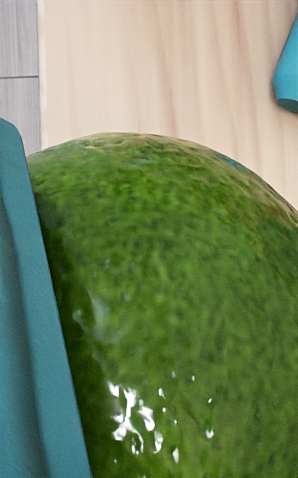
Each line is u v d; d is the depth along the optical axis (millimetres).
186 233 80
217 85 324
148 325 74
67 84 325
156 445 72
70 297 75
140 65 325
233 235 82
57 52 326
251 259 81
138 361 73
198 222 81
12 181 65
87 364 73
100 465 72
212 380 74
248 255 81
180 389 73
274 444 75
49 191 85
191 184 85
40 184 86
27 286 52
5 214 58
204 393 73
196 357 74
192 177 87
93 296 75
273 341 77
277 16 326
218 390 74
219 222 82
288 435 76
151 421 72
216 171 90
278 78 307
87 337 74
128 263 77
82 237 79
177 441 72
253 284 79
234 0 327
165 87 324
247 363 75
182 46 325
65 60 326
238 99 323
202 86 324
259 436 74
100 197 83
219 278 78
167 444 72
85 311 75
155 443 72
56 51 326
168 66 325
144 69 325
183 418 72
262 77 324
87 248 78
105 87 324
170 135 322
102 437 72
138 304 75
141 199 82
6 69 1099
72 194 83
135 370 73
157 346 73
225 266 79
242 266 79
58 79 325
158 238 79
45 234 80
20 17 1105
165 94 324
